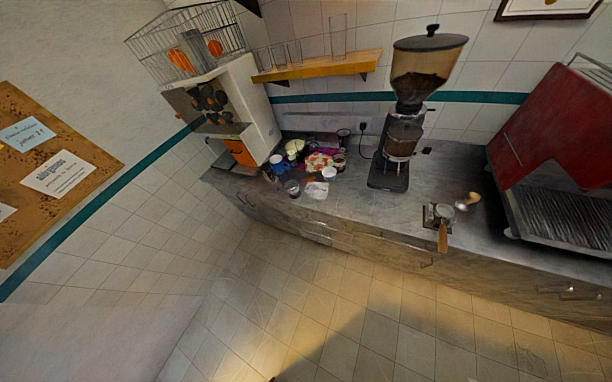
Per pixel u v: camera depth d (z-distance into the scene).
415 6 0.482
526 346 0.853
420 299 1.138
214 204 1.357
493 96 0.579
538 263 0.470
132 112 0.761
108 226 0.764
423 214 0.657
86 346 0.735
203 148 1.159
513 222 0.497
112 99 0.682
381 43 0.598
